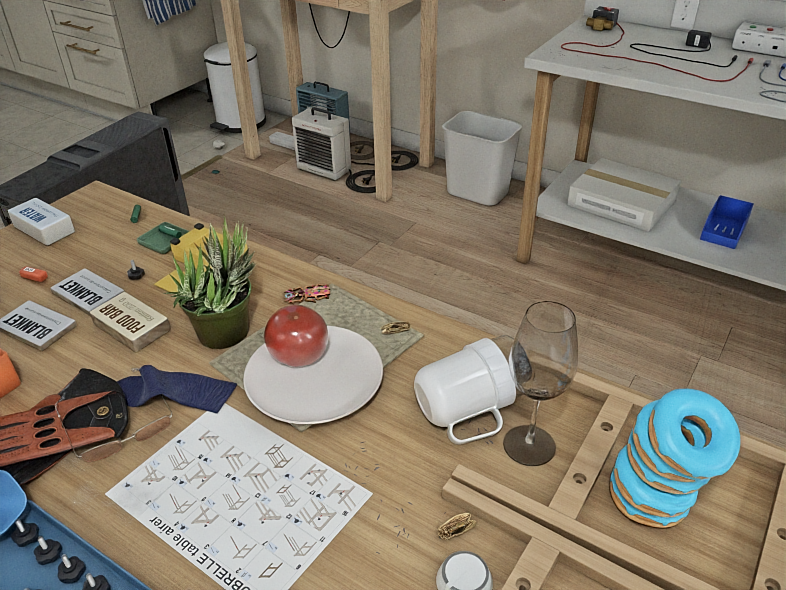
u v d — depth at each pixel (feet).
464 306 7.857
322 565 2.699
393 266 8.476
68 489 2.995
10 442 3.085
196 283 3.618
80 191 4.995
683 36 7.322
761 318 7.610
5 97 12.771
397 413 3.300
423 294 8.041
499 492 2.868
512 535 2.780
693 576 2.638
